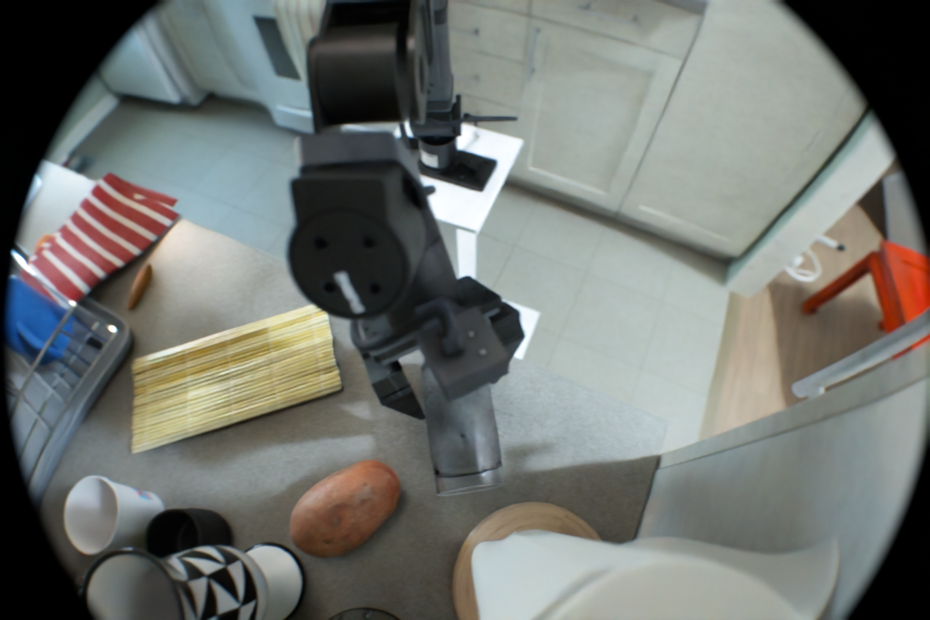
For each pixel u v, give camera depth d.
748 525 0.223
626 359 1.428
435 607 0.354
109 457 0.405
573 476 0.400
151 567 0.227
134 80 1.821
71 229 0.508
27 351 0.381
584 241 1.634
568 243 1.630
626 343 1.453
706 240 1.472
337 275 0.192
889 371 0.162
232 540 0.375
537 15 1.046
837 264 1.601
